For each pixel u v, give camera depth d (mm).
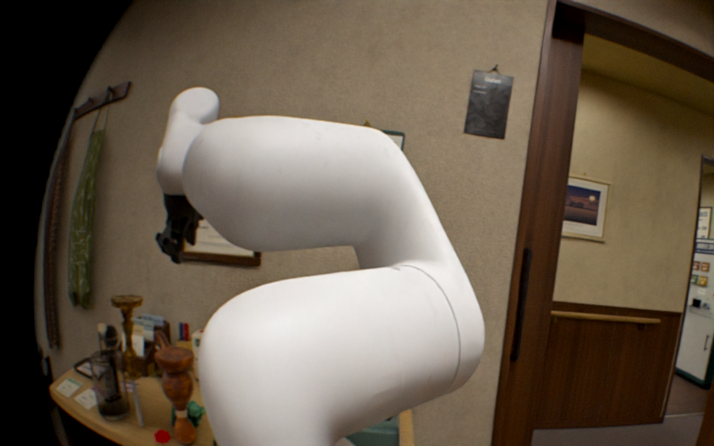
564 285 2671
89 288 733
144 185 825
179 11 715
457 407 1211
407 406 213
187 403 566
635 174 2696
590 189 2610
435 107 1064
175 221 425
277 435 135
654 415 3037
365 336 178
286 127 192
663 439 2769
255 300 152
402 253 252
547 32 1100
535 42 1106
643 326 2879
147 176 824
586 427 2876
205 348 131
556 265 1387
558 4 1107
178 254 484
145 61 714
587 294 2724
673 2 1206
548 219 1356
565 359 2747
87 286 724
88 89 562
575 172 2579
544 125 1304
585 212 2624
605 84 2542
